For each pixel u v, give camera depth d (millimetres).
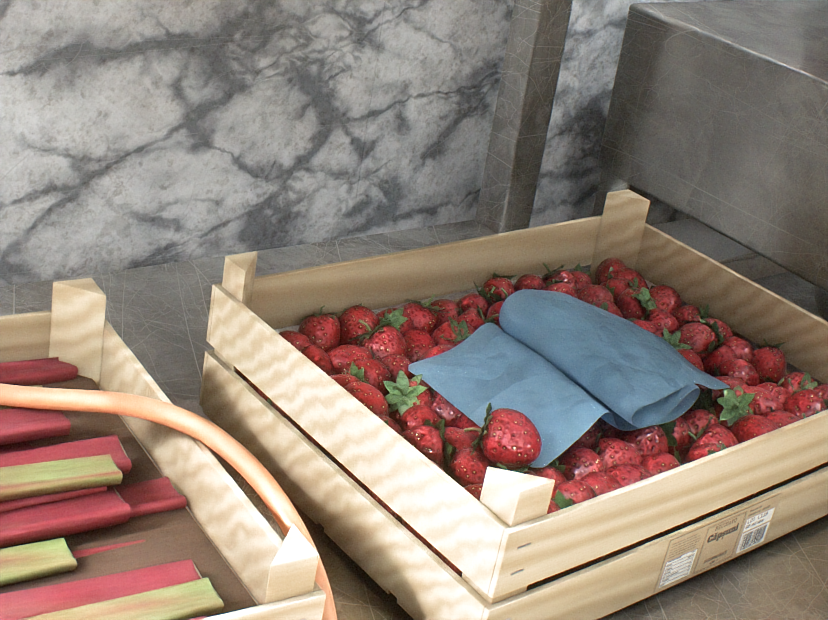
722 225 1164
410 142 1302
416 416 843
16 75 1069
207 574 676
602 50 1388
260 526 657
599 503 705
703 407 890
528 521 680
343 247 1232
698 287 1040
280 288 930
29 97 1082
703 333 978
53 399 743
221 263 1173
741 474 780
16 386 751
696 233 1591
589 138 1428
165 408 725
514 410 804
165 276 1137
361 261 962
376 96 1259
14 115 1081
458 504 702
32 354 845
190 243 1217
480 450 825
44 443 771
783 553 841
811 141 1071
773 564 829
